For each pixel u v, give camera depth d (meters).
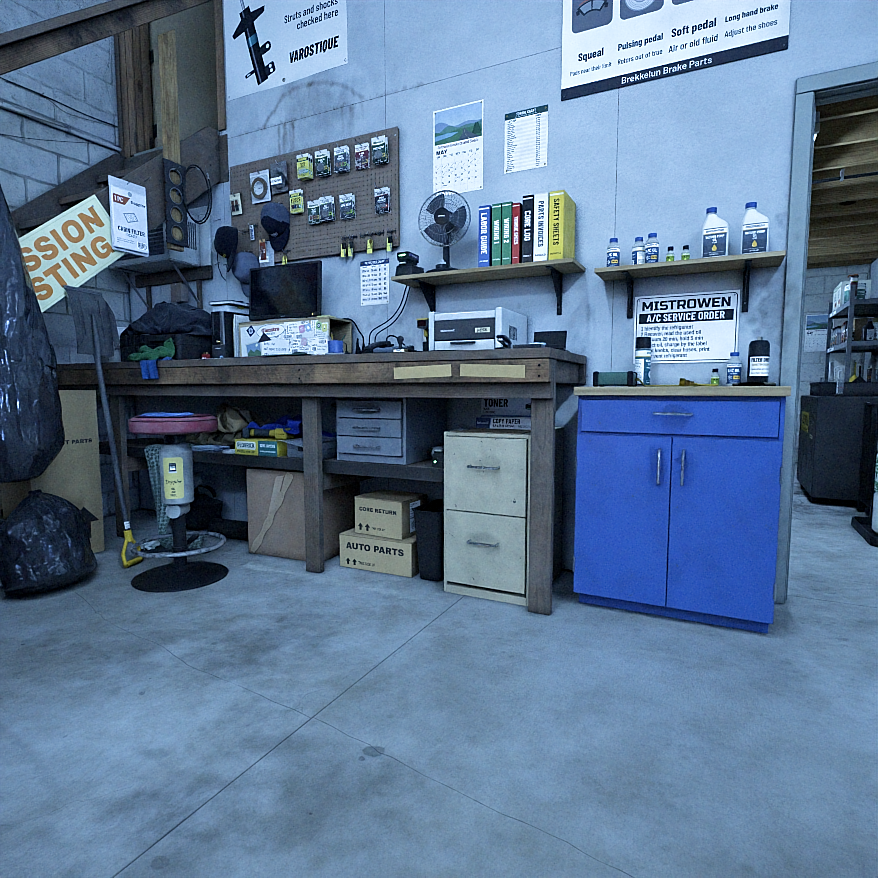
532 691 1.706
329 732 1.503
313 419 2.728
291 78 3.313
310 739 1.474
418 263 3.045
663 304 2.512
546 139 2.684
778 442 1.978
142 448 3.447
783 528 2.364
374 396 2.513
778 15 2.234
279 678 1.783
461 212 2.751
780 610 2.324
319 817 1.206
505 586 2.390
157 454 3.390
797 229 2.256
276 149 3.412
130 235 3.016
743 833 1.161
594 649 1.979
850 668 1.843
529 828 1.175
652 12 2.433
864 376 6.444
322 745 1.449
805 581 2.672
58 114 3.637
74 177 3.685
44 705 1.633
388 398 2.674
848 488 4.295
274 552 3.069
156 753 1.418
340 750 1.429
